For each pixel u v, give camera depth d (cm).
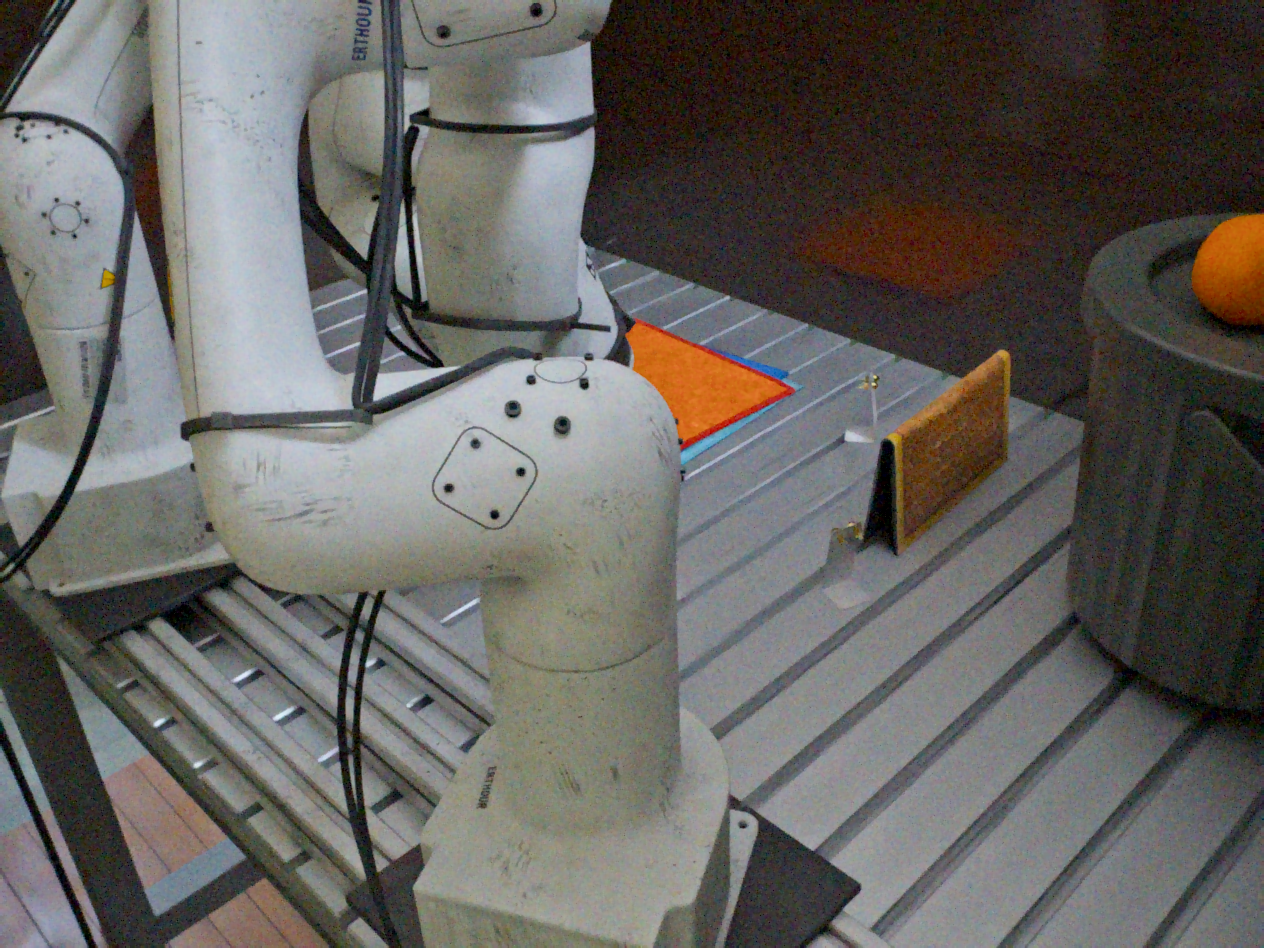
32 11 102.8
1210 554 66.7
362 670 53.4
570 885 50.7
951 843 65.7
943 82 98.8
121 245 73.3
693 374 110.5
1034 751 71.1
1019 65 93.6
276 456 41.7
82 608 80.1
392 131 41.9
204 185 42.1
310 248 129.7
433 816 54.1
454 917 50.8
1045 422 102.3
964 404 89.5
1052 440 99.9
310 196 57.3
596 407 43.3
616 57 124.1
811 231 115.0
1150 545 69.3
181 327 42.7
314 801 66.6
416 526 42.4
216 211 42.1
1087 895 62.6
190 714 72.8
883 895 63.0
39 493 78.0
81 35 79.6
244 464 41.7
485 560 43.9
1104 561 73.6
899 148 104.3
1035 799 68.0
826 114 108.3
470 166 55.9
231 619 79.7
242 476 41.7
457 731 74.3
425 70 76.9
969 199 101.5
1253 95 82.6
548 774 50.3
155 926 140.7
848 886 59.2
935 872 65.0
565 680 47.2
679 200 125.9
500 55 47.8
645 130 125.3
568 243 59.1
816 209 113.5
